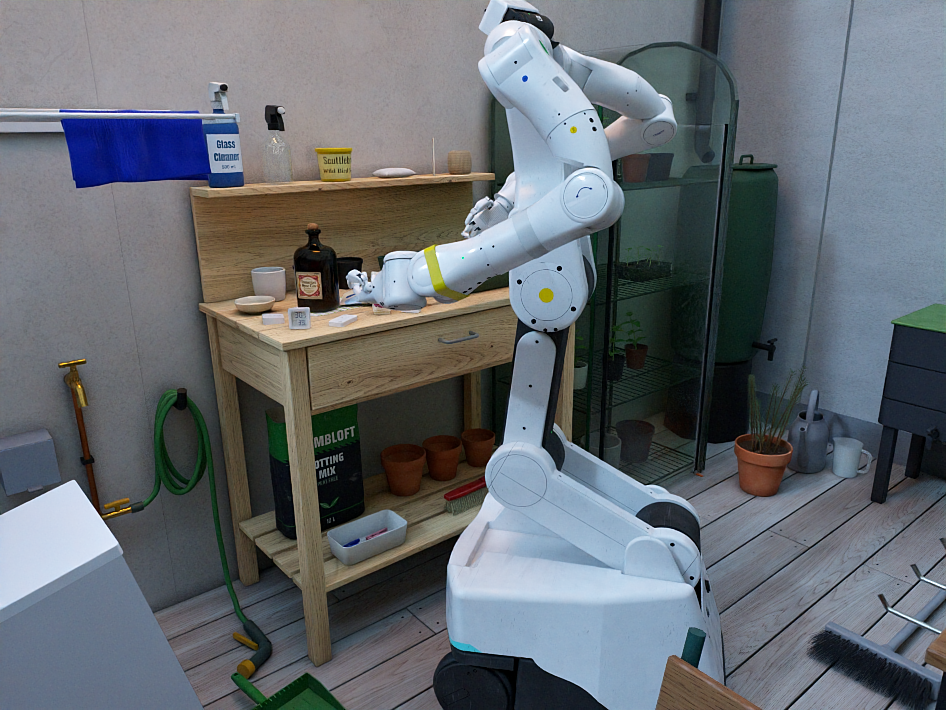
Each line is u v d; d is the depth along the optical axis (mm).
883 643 1888
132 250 1794
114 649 1206
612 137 1751
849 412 3011
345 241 2137
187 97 1795
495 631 1507
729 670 1799
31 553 1193
